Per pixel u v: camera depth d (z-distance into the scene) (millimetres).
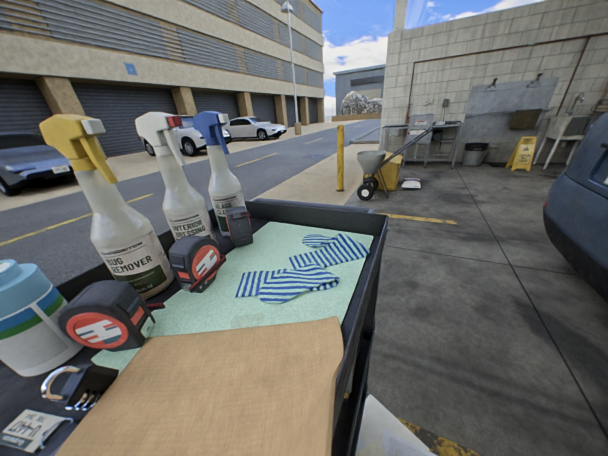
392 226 2533
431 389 1051
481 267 1796
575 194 1361
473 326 1329
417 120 4448
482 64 4182
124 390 260
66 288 387
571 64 3745
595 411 930
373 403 1017
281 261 488
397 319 1414
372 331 681
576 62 3714
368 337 714
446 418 949
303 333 317
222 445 214
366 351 686
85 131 291
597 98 3798
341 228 599
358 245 484
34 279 279
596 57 3606
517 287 1577
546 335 1244
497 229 2303
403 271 1824
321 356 274
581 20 3501
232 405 244
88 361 311
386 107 5142
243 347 305
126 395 255
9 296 256
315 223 627
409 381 1089
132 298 312
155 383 268
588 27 3504
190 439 219
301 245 542
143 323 327
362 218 559
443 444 876
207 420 233
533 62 3910
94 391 254
